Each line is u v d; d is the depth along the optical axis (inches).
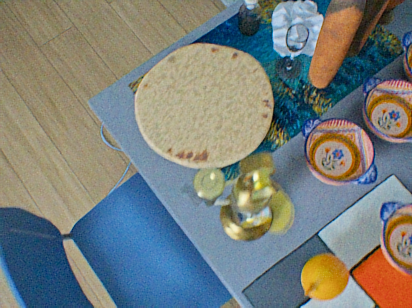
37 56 75.07
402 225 33.84
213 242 34.67
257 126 36.66
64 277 38.92
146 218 47.17
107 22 76.82
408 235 33.70
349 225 34.60
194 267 45.27
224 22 41.11
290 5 40.65
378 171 36.07
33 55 75.17
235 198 28.15
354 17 29.67
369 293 32.80
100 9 77.77
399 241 33.58
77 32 76.37
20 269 32.92
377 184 35.72
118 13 77.35
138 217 47.23
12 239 34.19
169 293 44.56
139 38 75.53
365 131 34.59
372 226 34.51
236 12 41.60
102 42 75.53
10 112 71.79
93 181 67.45
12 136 70.38
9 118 71.44
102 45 75.33
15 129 70.76
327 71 35.78
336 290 30.42
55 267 38.41
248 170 23.78
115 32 76.09
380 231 34.36
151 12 77.18
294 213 35.19
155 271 45.48
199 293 44.26
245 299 33.20
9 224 34.83
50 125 70.78
